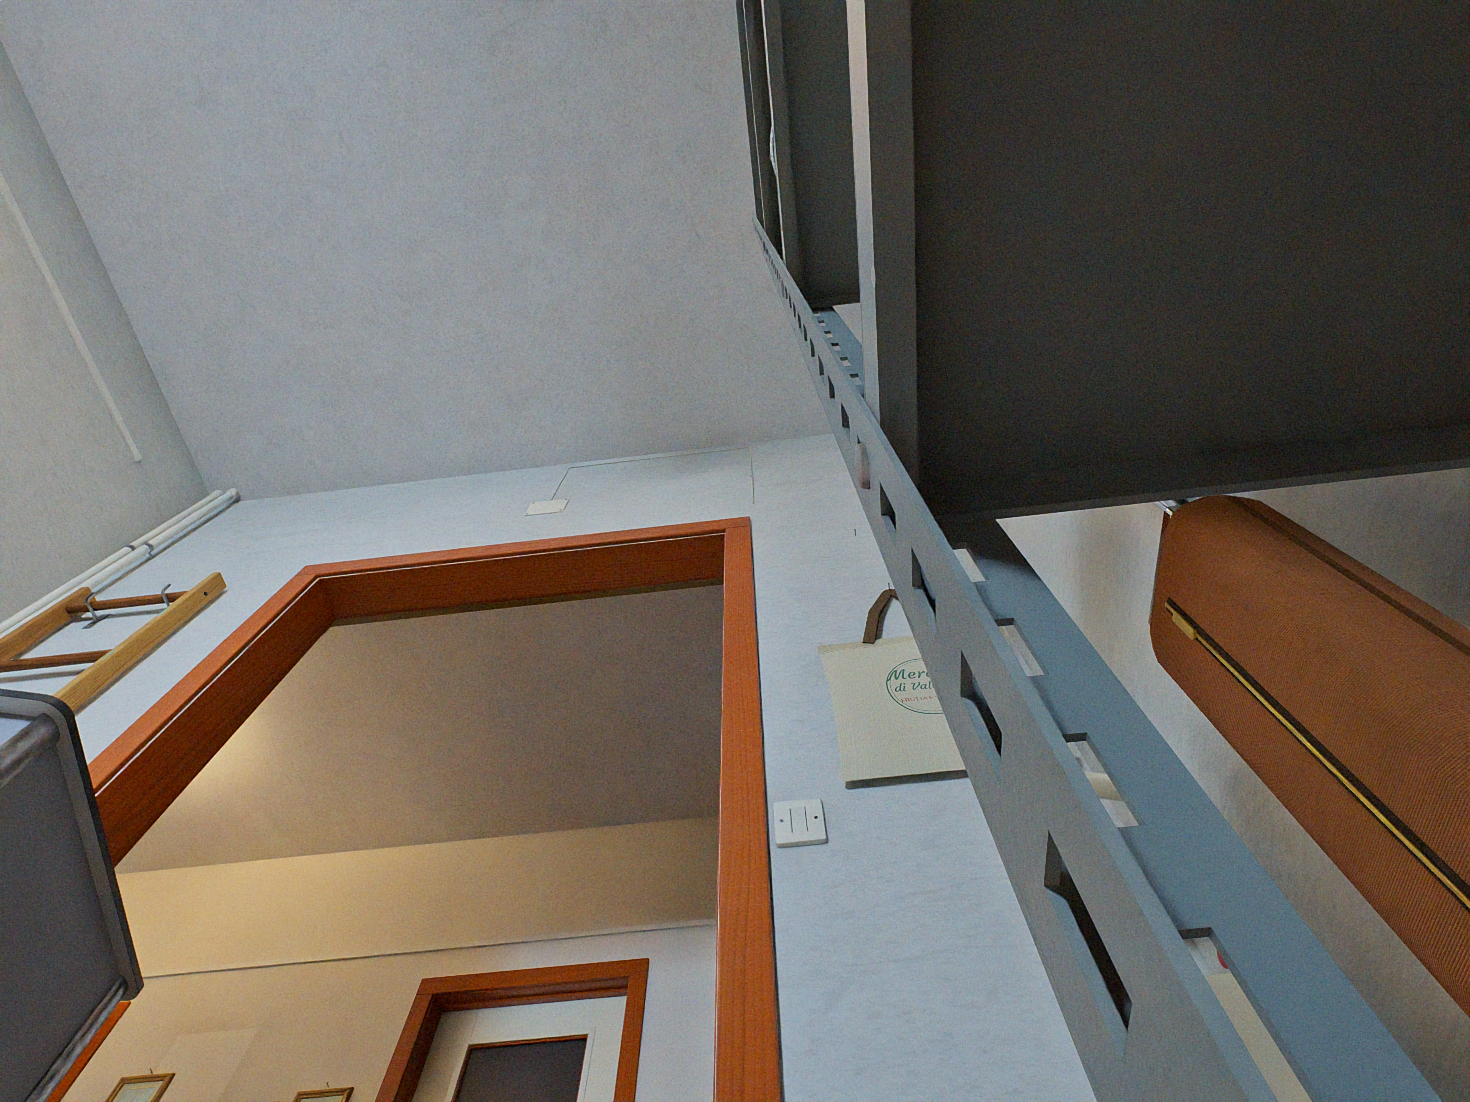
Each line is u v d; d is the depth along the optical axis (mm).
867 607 1601
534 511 2300
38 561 2056
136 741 1440
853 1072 788
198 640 1808
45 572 2073
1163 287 216
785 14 517
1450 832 315
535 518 2260
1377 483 539
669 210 2332
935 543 141
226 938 3136
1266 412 233
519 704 3144
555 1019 2749
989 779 121
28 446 2063
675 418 2621
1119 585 963
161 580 2159
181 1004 2887
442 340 2491
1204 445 237
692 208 2331
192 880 3443
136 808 1407
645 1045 2552
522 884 3213
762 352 2527
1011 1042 797
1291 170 203
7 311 2046
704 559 2044
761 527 2021
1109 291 216
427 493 2572
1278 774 423
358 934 3080
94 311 2319
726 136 2247
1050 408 231
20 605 1994
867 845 1046
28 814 697
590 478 2522
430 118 2213
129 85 2164
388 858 3428
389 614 2195
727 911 961
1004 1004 833
